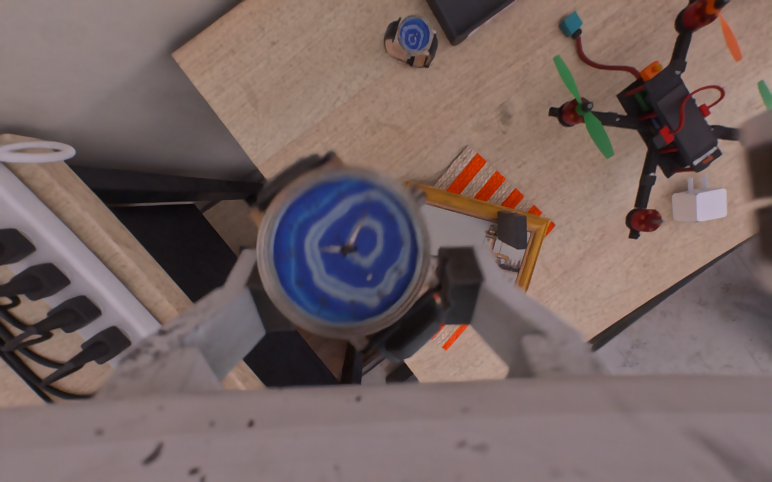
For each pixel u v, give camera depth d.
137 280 0.392
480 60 0.420
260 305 0.083
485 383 0.053
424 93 0.421
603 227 0.464
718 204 0.434
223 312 0.073
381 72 0.414
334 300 0.075
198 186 0.700
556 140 0.442
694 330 0.550
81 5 0.308
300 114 0.415
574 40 0.424
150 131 0.527
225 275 0.664
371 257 0.077
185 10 0.374
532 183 0.448
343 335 0.072
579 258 0.469
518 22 0.416
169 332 0.067
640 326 0.543
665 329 0.547
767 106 0.366
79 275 0.358
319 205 0.076
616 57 0.431
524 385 0.052
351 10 0.401
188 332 0.067
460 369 0.481
